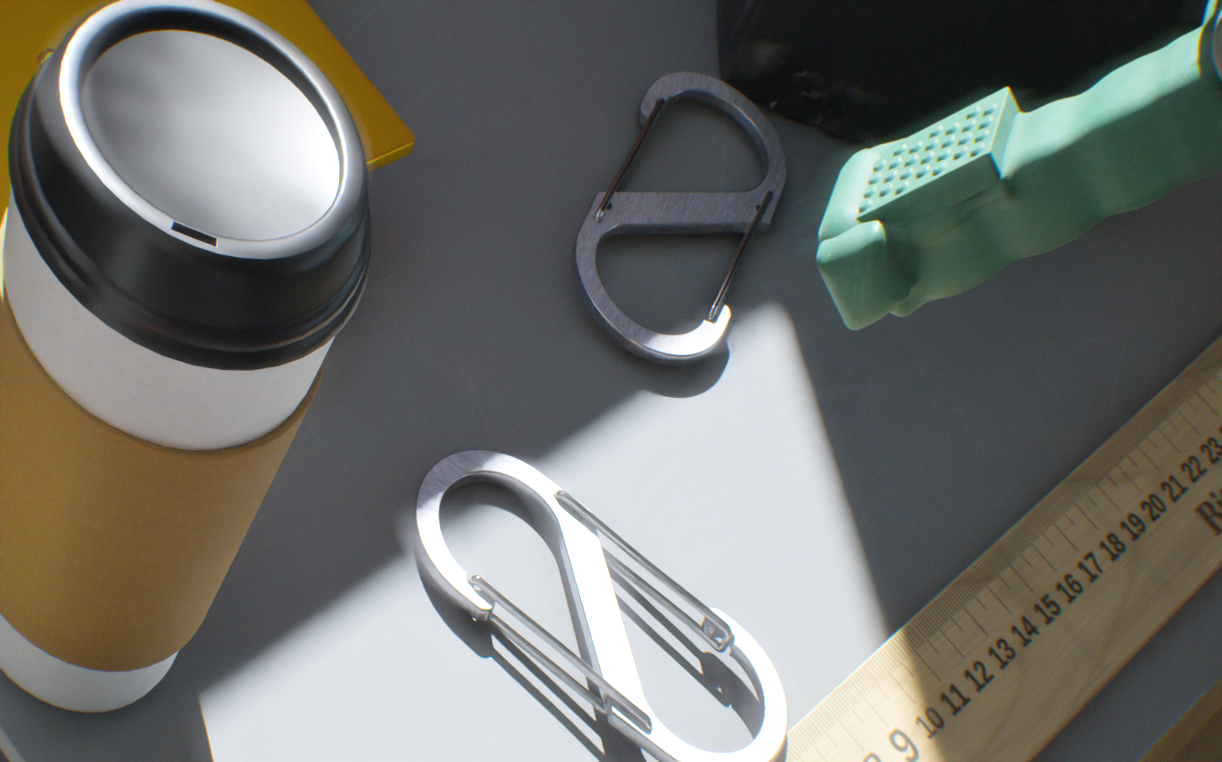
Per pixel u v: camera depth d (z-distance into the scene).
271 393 0.512
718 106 0.740
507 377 0.663
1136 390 0.738
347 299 0.512
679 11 0.761
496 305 0.675
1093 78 0.739
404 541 0.624
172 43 0.522
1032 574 0.678
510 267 0.684
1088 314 0.749
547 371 0.668
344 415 0.639
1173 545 0.701
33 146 0.504
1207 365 0.745
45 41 0.641
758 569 0.656
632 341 0.676
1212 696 0.698
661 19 0.757
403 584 0.617
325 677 0.596
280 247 0.496
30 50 0.638
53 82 0.503
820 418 0.691
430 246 0.678
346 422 0.638
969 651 0.657
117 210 0.489
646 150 0.725
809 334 0.707
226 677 0.587
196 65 0.521
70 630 0.547
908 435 0.699
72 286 0.496
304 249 0.498
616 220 0.698
